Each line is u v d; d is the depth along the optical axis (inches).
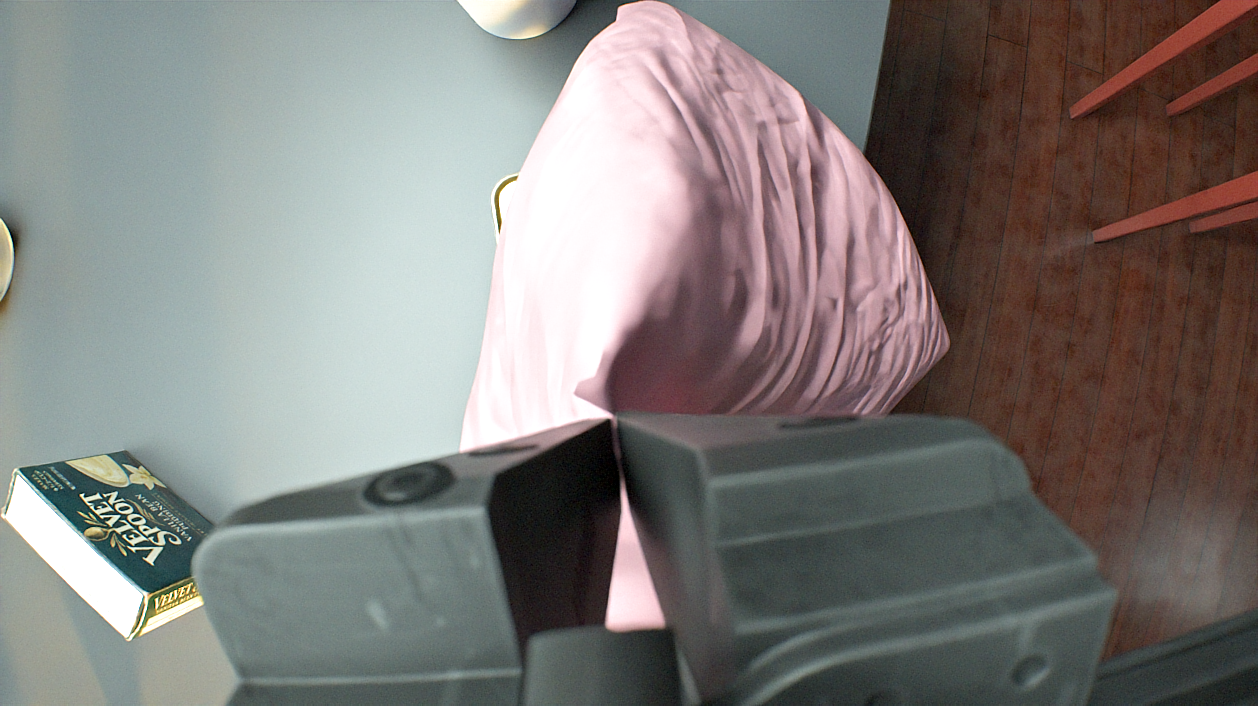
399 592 2.25
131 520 13.11
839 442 2.29
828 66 14.56
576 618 3.34
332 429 15.03
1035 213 44.83
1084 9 44.87
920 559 2.00
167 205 15.46
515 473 2.61
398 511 2.19
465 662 2.35
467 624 2.30
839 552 2.10
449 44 15.10
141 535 12.93
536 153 8.16
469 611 2.28
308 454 15.05
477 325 14.88
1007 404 44.64
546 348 6.45
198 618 15.15
